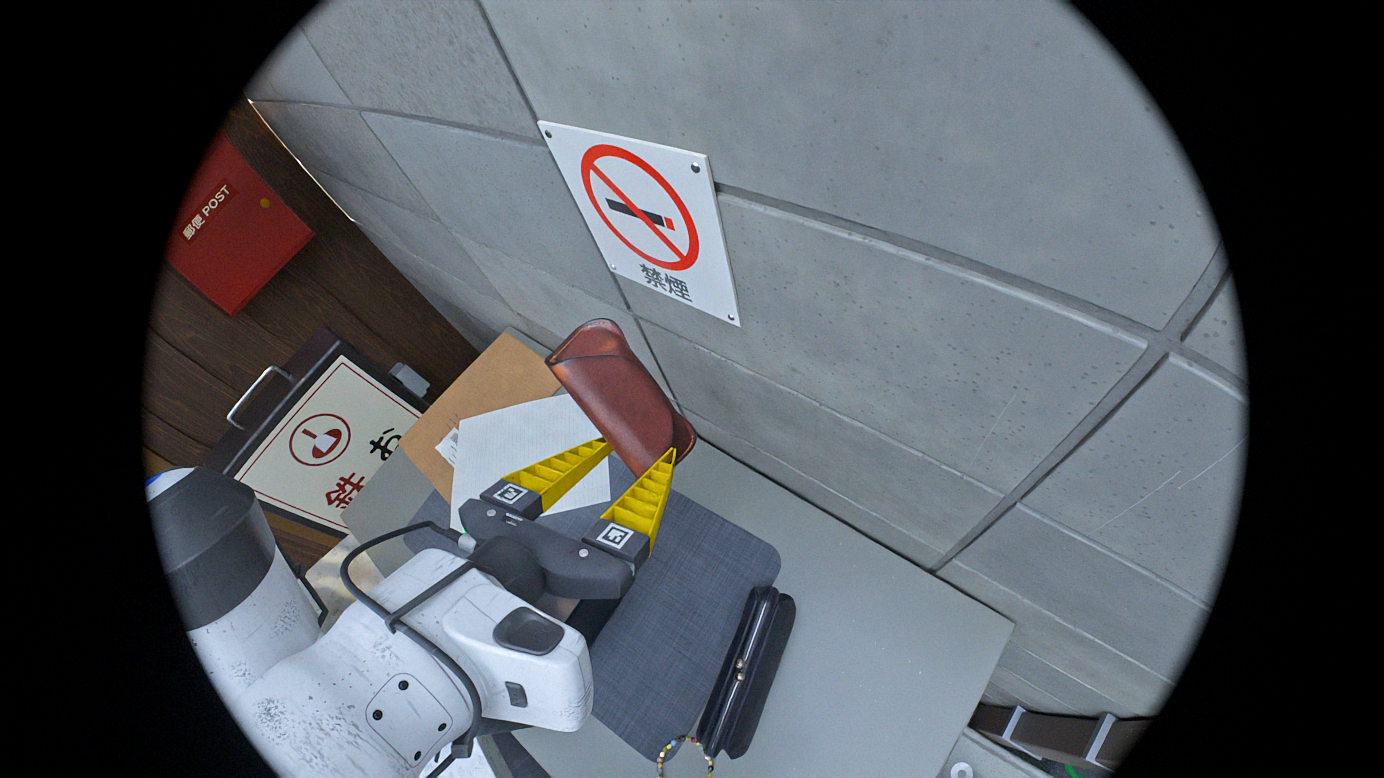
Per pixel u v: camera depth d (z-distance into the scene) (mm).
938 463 377
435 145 471
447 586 230
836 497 591
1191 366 173
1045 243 180
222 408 1123
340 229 1195
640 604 641
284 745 149
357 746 167
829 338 329
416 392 1563
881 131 188
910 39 151
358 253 1262
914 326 268
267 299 1118
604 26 225
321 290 1218
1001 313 222
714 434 700
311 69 502
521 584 273
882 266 247
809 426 470
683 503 697
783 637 525
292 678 173
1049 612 468
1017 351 233
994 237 193
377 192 786
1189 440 197
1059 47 122
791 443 537
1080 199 157
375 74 417
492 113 356
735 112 225
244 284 971
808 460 547
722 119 233
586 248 454
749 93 211
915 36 149
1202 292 149
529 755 1161
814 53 177
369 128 552
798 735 529
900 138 185
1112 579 334
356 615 209
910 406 334
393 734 182
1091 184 150
